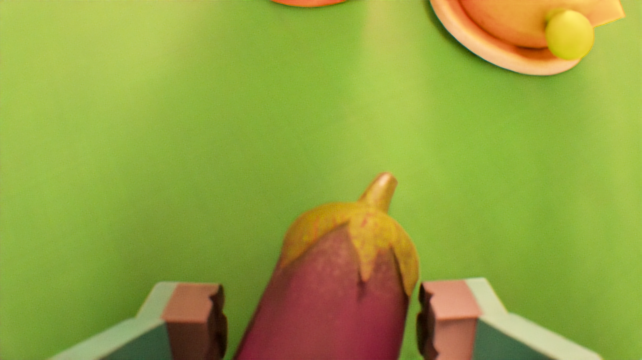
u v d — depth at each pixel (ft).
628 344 0.408
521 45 0.520
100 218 0.422
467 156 0.483
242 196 0.444
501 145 0.492
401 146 0.481
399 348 0.318
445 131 0.493
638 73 0.565
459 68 0.533
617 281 0.436
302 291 0.305
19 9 0.526
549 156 0.492
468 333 0.297
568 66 0.518
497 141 0.494
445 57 0.538
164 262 0.410
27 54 0.496
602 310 0.421
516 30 0.497
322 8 0.555
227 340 0.359
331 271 0.310
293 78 0.506
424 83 0.519
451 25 0.520
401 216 0.448
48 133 0.455
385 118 0.494
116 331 0.276
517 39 0.510
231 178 0.450
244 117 0.481
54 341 0.371
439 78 0.524
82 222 0.419
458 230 0.446
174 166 0.451
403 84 0.515
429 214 0.451
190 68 0.502
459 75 0.528
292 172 0.458
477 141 0.492
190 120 0.474
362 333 0.292
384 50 0.534
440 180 0.468
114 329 0.278
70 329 0.377
